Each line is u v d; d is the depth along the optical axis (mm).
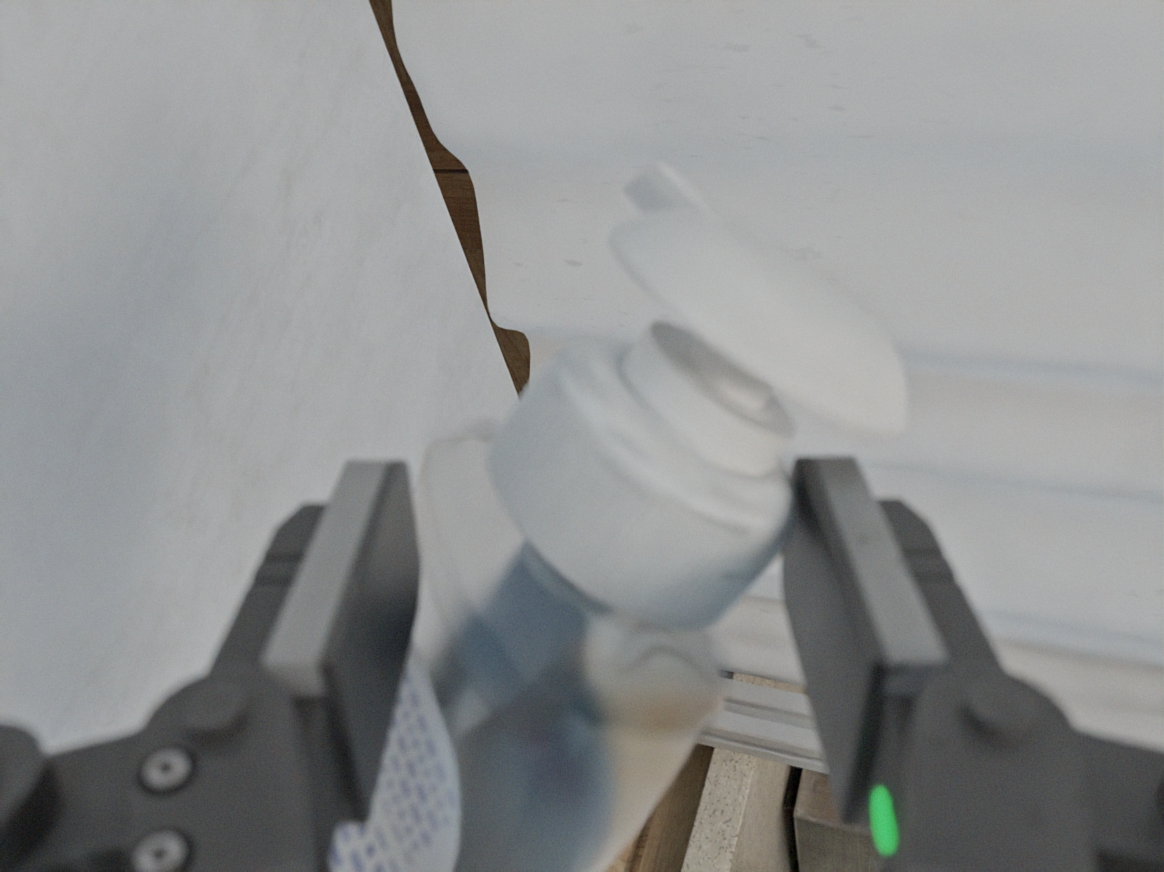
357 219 375
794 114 354
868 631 85
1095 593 518
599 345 109
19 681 259
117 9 263
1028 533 518
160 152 283
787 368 87
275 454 347
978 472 463
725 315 87
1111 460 434
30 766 73
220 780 71
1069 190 356
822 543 100
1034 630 575
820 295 96
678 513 95
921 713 75
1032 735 73
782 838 1112
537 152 417
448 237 441
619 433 96
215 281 309
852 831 1017
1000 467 456
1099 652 576
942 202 378
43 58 244
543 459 100
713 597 102
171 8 280
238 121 310
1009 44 307
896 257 397
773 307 88
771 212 408
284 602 97
